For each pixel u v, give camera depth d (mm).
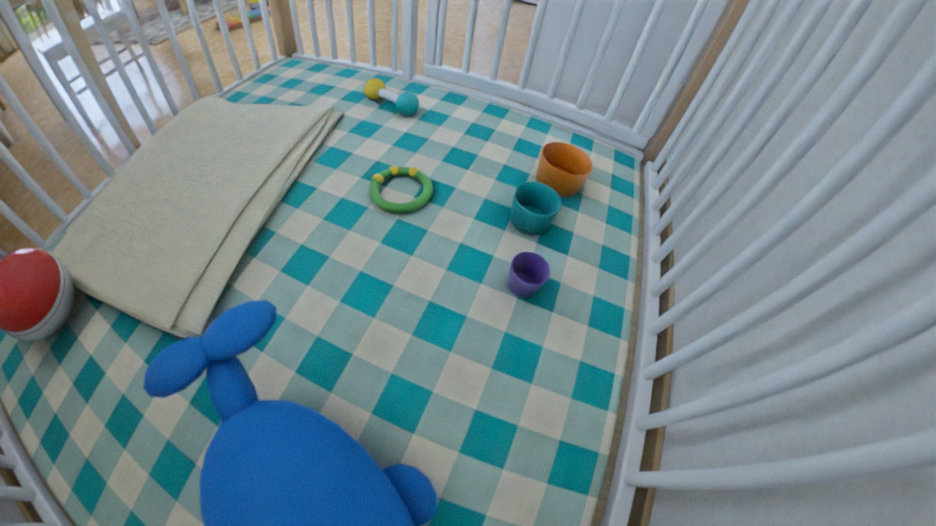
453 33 1057
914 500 58
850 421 117
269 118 465
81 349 231
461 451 270
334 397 279
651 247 454
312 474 153
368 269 360
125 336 257
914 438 59
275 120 463
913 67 97
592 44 594
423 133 517
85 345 235
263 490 135
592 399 313
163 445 213
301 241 367
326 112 491
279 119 465
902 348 98
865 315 131
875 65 111
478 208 436
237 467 141
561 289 384
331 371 292
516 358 328
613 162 555
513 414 296
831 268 138
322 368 292
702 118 403
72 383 207
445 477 255
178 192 357
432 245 392
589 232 444
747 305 261
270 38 599
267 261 345
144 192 347
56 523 126
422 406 288
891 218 99
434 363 313
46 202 270
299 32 625
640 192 551
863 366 121
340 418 269
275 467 147
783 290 176
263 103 527
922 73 73
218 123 449
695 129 421
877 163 137
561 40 611
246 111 473
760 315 194
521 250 407
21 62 1021
